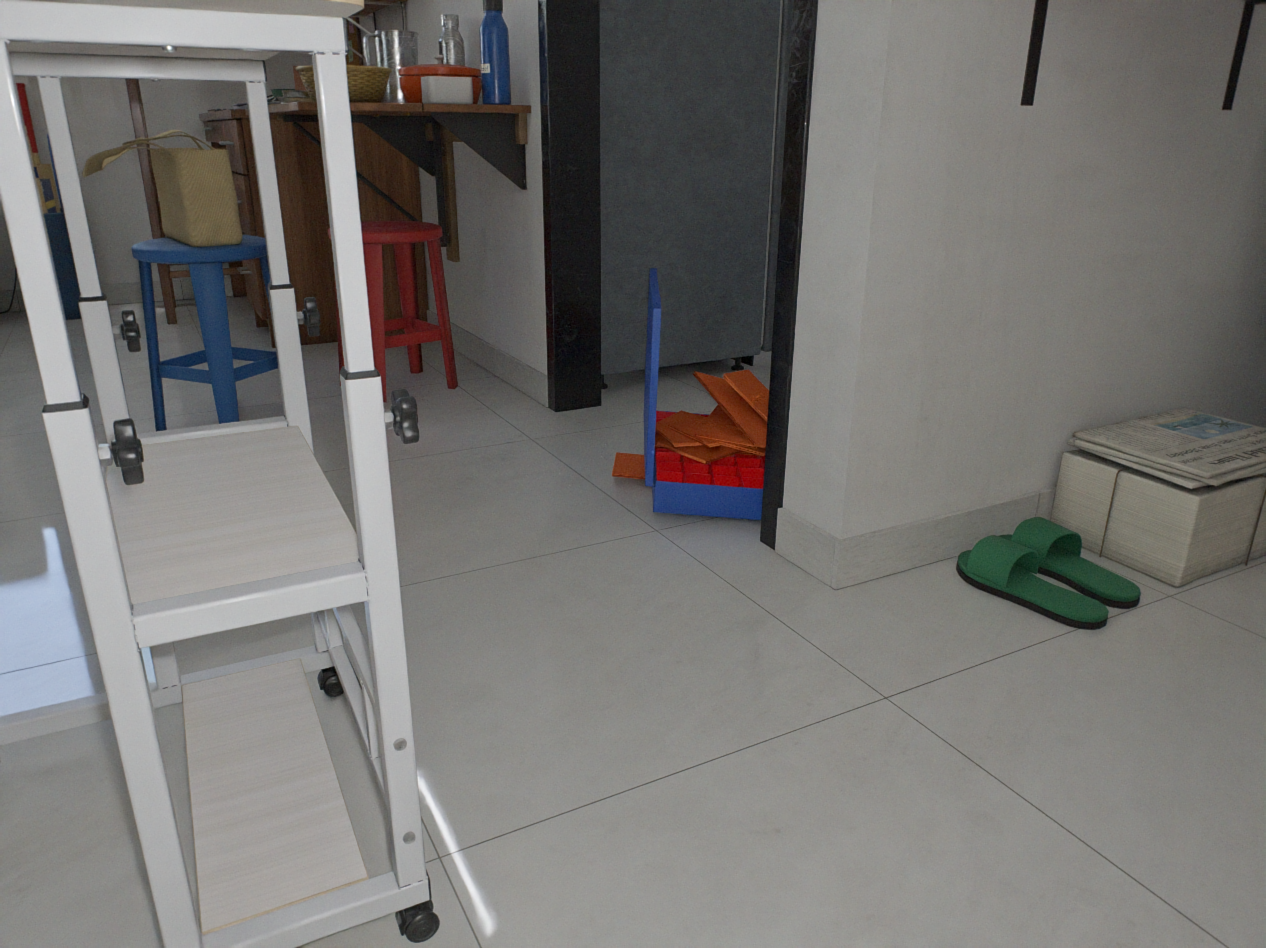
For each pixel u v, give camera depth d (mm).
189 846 941
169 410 2395
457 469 1988
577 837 955
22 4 498
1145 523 1505
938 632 1349
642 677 1235
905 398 1424
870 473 1439
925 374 1428
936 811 994
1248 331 1820
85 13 512
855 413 1384
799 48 1343
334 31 570
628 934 840
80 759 1070
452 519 1733
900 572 1532
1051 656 1288
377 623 709
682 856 931
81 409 571
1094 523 1589
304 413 1055
